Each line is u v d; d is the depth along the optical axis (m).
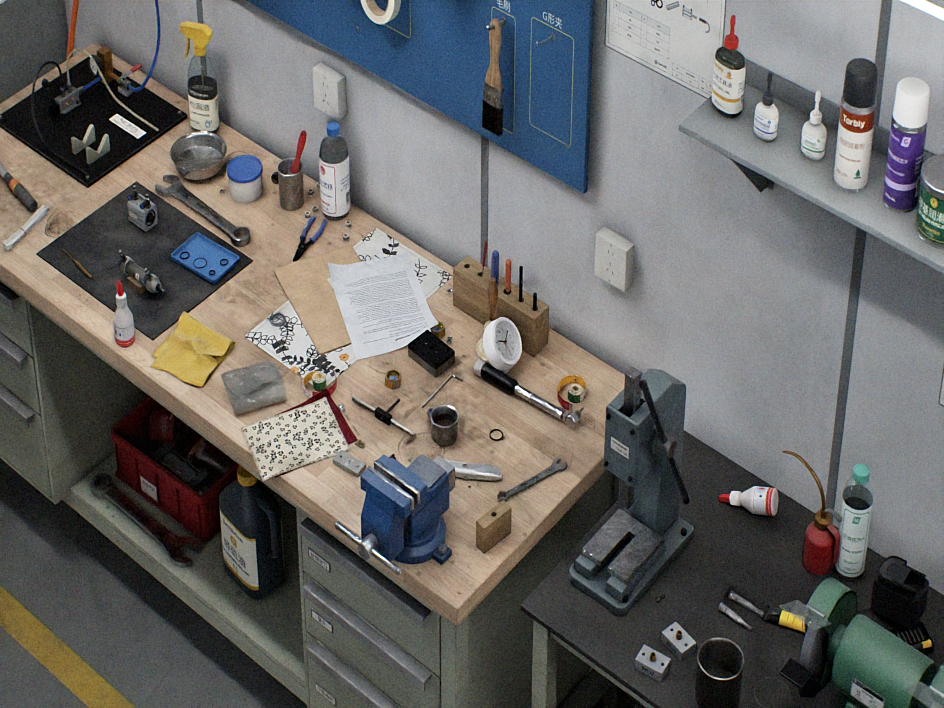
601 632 3.918
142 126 5.123
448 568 4.014
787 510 4.158
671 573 4.031
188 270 4.705
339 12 4.642
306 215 4.849
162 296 4.636
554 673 4.060
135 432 5.165
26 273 4.705
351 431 4.304
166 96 5.241
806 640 3.656
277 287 4.663
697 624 3.931
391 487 3.936
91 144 5.066
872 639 3.617
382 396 4.388
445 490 4.047
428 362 4.431
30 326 4.841
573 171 4.292
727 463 4.262
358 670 4.364
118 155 5.031
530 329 4.452
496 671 4.317
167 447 5.123
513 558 4.060
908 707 3.554
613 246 4.293
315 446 4.268
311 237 4.778
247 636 4.768
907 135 3.517
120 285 4.451
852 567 3.987
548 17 4.172
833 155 3.724
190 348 4.479
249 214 4.868
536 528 4.101
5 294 4.824
